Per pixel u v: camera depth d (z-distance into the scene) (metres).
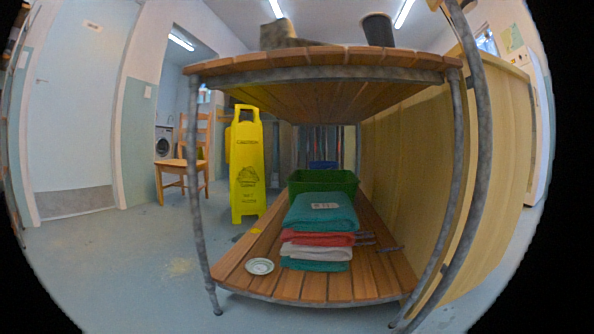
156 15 1.362
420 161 0.497
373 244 0.558
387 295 0.257
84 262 0.281
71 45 0.562
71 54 0.588
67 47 0.528
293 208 0.596
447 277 0.142
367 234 0.646
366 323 0.266
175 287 0.457
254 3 2.270
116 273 0.366
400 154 0.674
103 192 0.930
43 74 0.353
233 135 1.402
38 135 0.354
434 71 0.284
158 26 1.433
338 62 0.341
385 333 0.179
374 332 0.206
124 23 1.045
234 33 3.140
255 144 1.426
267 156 1.992
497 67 0.174
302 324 0.332
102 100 0.981
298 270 0.466
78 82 0.716
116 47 1.036
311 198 0.666
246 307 0.427
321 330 0.288
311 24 2.816
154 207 1.289
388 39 0.364
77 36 0.593
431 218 0.352
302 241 0.468
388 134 0.875
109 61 0.995
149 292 0.361
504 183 0.150
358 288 0.327
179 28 1.806
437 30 1.990
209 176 2.624
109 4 0.794
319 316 0.364
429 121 0.442
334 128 3.337
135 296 0.297
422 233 0.378
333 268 0.437
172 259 0.660
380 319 0.260
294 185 0.944
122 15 0.989
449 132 0.326
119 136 1.121
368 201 1.089
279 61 0.353
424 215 0.400
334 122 1.651
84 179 0.763
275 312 0.405
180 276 0.544
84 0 0.508
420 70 0.296
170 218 1.154
